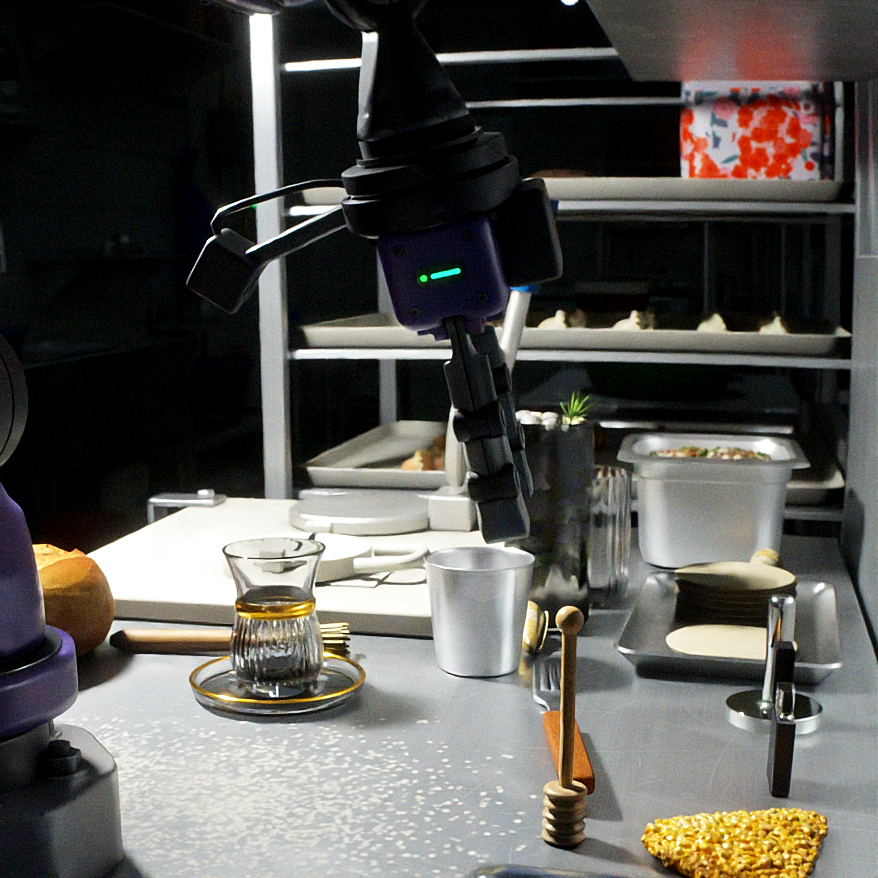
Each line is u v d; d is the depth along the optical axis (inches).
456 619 34.01
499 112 302.71
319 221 20.71
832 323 61.72
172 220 250.75
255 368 298.52
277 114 55.16
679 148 291.52
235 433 216.40
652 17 34.39
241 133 263.64
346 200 20.22
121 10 190.07
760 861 22.52
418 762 28.89
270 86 54.58
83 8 187.26
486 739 30.08
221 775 28.58
